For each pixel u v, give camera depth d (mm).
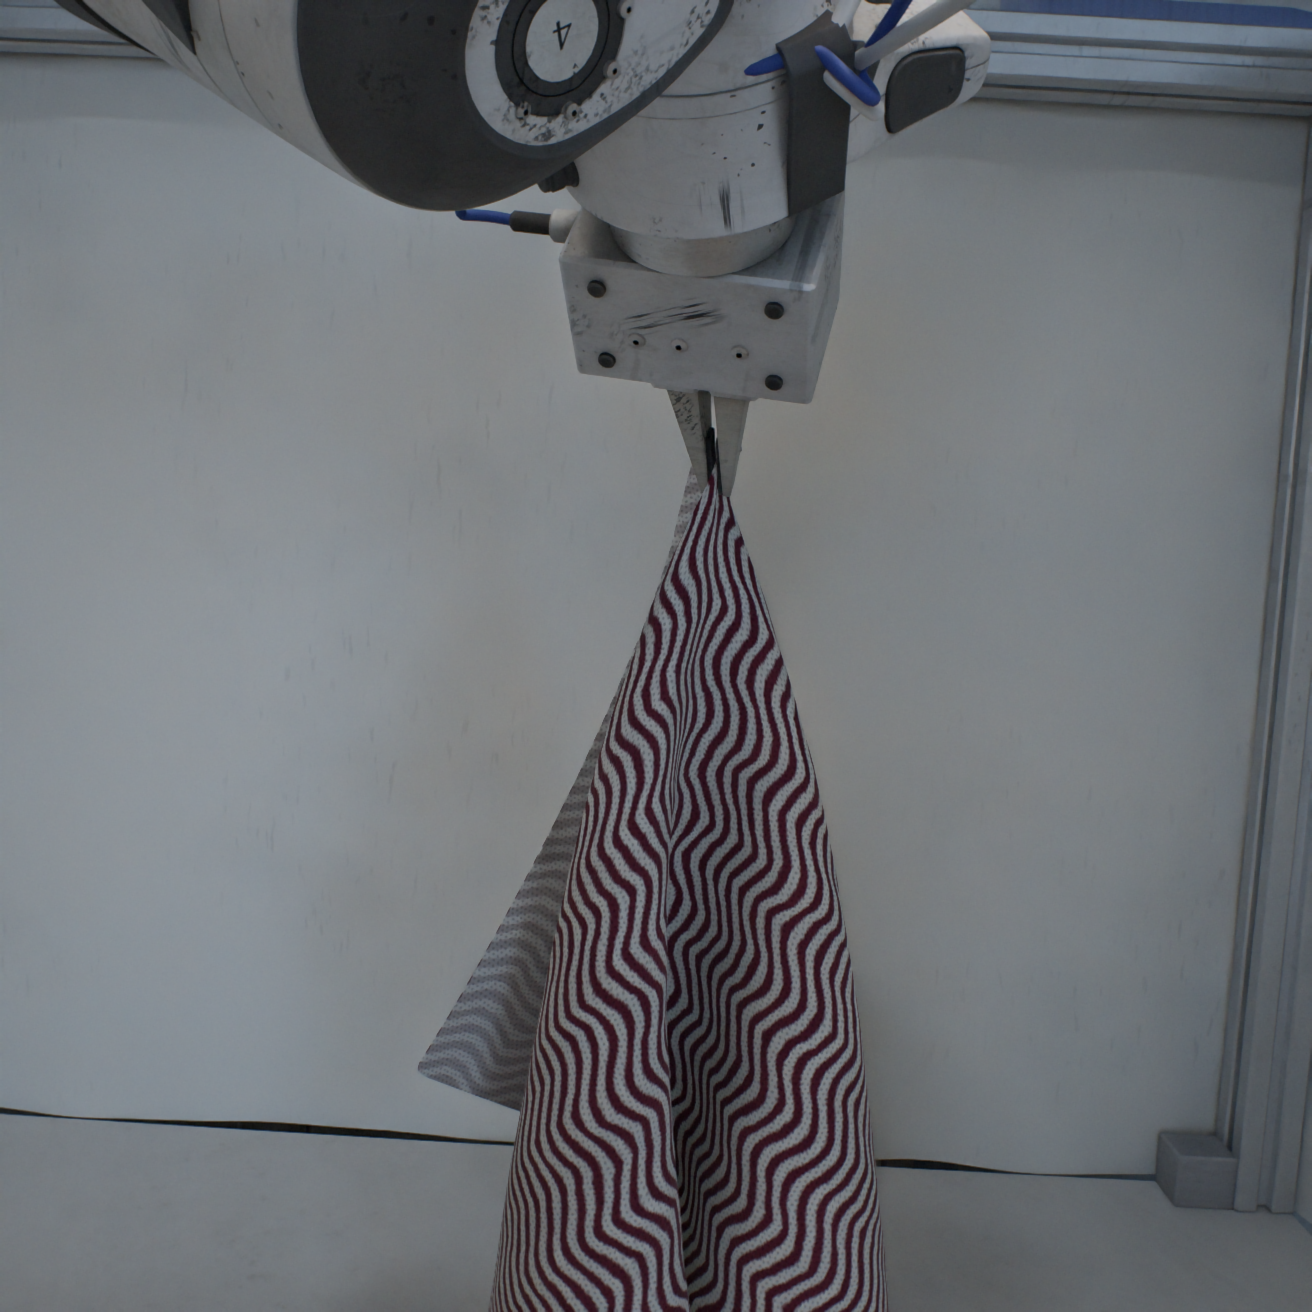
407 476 863
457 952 887
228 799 881
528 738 871
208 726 875
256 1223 770
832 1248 504
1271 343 848
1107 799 867
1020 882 875
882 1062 890
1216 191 835
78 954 884
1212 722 869
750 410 854
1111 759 864
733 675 527
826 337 442
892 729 866
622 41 267
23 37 804
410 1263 737
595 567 860
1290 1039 837
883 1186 859
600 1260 478
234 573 867
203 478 860
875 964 881
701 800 538
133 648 867
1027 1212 833
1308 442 806
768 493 860
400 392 858
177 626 868
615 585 861
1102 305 842
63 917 883
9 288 854
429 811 882
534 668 867
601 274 408
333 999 896
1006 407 851
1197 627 861
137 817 878
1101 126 833
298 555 870
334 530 868
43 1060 894
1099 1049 883
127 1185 806
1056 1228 815
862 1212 513
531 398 852
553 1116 491
